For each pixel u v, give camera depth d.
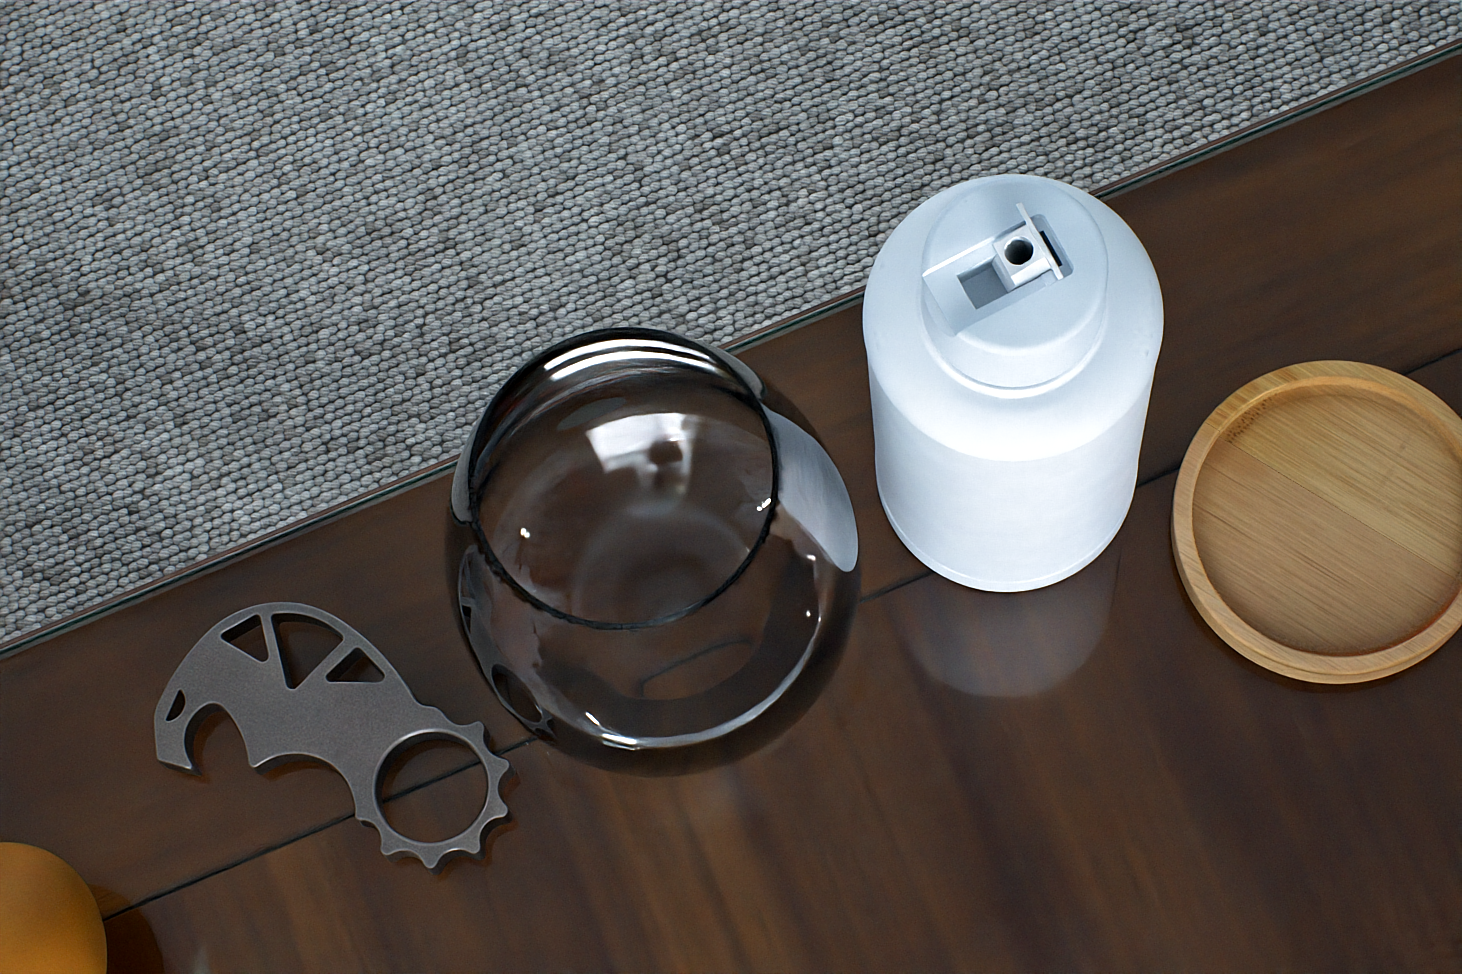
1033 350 0.636
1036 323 0.637
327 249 1.392
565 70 1.406
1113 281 0.665
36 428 1.380
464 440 1.368
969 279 0.649
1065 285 0.639
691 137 1.395
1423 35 1.388
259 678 0.767
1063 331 0.636
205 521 1.366
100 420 1.379
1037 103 1.390
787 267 1.379
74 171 1.407
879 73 1.397
